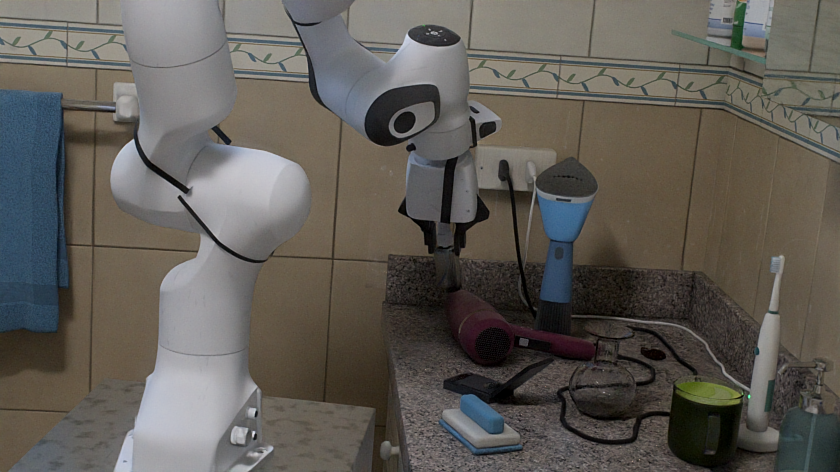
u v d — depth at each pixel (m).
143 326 2.267
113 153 2.193
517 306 2.281
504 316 2.243
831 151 1.770
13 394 2.281
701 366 2.054
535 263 2.272
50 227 2.125
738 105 2.164
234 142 2.202
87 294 2.248
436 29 1.735
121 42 2.150
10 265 2.137
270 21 2.158
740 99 2.155
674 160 2.258
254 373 2.300
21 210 2.122
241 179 1.499
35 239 2.128
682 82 2.225
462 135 1.790
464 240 1.929
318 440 1.700
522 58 2.198
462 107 1.771
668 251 2.296
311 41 1.711
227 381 1.577
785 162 1.941
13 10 2.128
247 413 1.599
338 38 1.734
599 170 2.253
